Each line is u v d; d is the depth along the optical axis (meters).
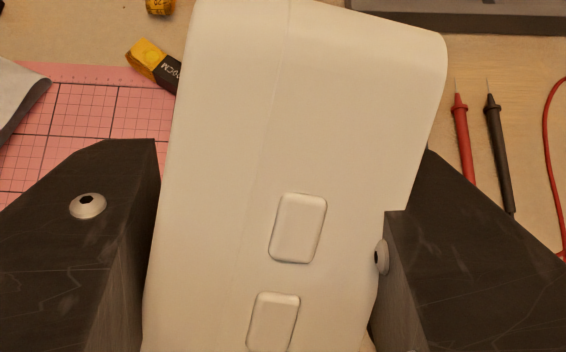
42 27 0.431
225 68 0.074
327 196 0.080
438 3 0.428
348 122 0.076
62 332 0.061
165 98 0.409
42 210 0.080
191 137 0.077
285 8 0.073
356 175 0.080
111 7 0.443
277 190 0.079
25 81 0.381
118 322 0.073
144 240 0.090
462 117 0.410
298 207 0.078
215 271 0.083
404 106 0.077
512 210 0.384
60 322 0.062
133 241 0.082
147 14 0.442
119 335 0.074
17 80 0.381
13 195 0.372
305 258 0.082
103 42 0.429
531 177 0.406
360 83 0.075
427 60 0.076
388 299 0.080
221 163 0.078
